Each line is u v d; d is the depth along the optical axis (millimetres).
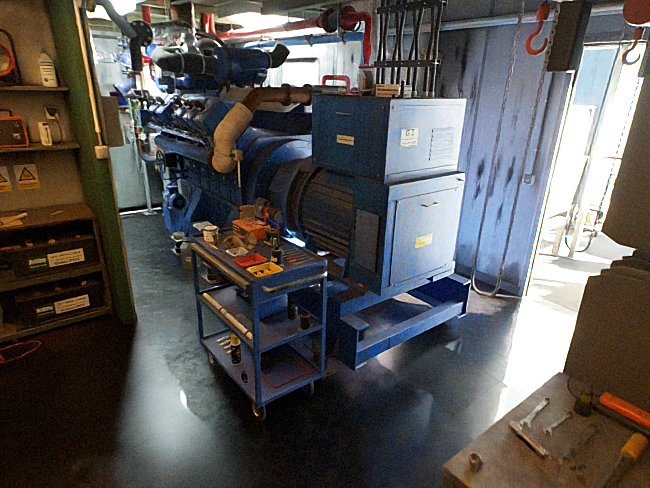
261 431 2274
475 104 3776
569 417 1236
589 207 5544
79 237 3092
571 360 1533
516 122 3522
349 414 2405
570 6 1384
